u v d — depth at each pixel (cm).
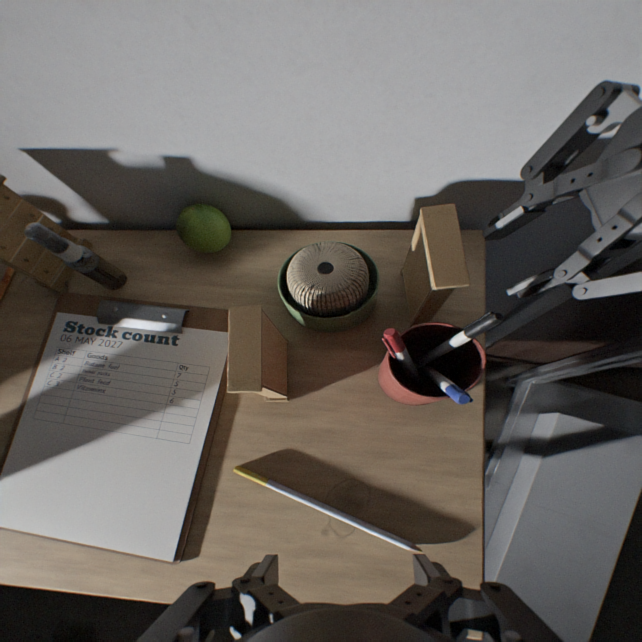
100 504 36.0
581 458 88.3
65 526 36.0
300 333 37.8
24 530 36.3
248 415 36.7
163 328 38.6
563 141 20.5
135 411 37.5
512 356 106.4
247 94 25.1
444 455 34.1
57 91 25.7
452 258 25.6
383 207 37.1
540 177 22.6
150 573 34.7
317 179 33.4
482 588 15.0
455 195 34.6
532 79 22.9
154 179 34.8
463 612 15.0
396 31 20.6
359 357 36.6
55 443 37.7
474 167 30.8
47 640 116.7
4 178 31.2
